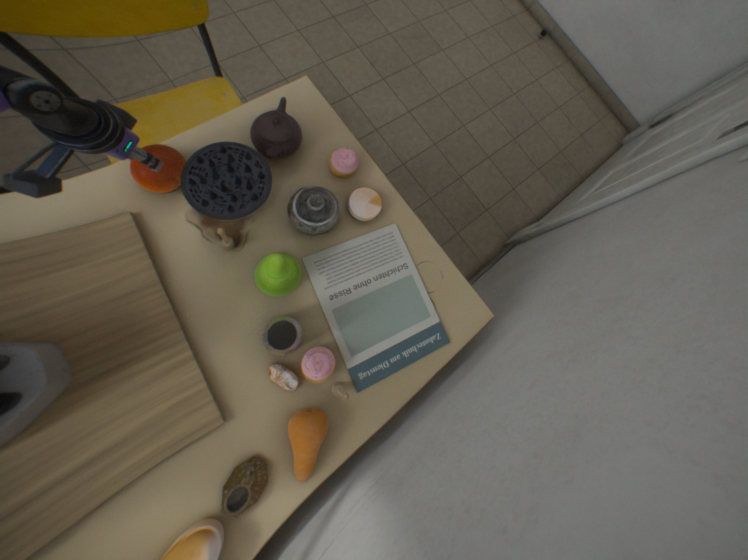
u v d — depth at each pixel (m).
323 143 0.860
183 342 0.656
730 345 0.393
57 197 0.677
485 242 1.781
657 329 0.492
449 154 1.859
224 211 0.671
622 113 2.277
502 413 0.570
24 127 1.357
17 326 0.610
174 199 0.731
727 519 0.288
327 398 0.715
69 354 0.612
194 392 0.640
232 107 1.123
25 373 0.564
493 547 0.370
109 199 0.696
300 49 1.769
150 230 0.702
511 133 2.017
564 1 2.164
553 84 2.221
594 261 0.878
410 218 0.873
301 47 1.774
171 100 1.073
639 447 0.355
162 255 0.697
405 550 0.448
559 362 0.590
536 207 1.929
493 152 1.945
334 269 0.784
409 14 2.035
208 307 0.697
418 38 2.006
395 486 0.583
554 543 0.335
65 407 0.598
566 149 2.106
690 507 0.300
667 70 1.972
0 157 1.318
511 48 2.200
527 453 0.451
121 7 0.873
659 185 1.048
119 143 0.526
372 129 1.766
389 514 0.528
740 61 1.770
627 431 0.379
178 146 0.760
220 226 0.743
